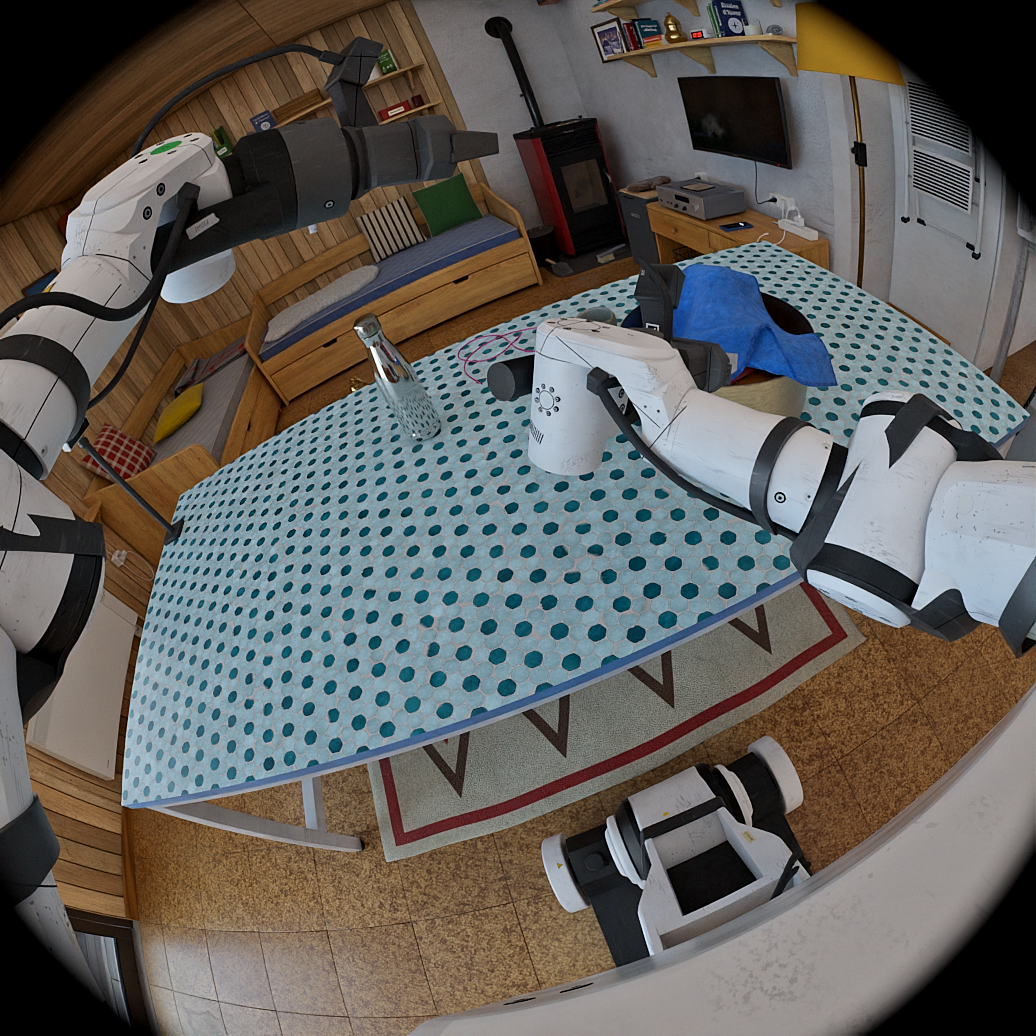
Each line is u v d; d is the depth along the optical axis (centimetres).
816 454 25.4
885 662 100.5
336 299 279.0
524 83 237.1
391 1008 82.2
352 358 300.0
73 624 14.4
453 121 258.6
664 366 30.1
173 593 86.8
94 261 16.0
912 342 63.6
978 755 5.8
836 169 118.3
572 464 38.4
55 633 13.6
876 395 22.4
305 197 25.2
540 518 66.7
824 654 109.1
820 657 109.1
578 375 33.9
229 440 223.1
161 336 300.6
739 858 40.4
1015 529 12.7
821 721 99.7
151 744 63.5
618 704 122.6
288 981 90.5
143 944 100.7
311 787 110.5
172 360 306.2
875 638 105.5
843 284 80.2
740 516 31.4
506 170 296.9
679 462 31.5
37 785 101.3
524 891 98.6
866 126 96.3
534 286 298.9
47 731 117.4
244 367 275.7
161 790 57.0
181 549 96.0
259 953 97.8
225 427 229.8
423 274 275.3
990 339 115.2
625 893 79.2
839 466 24.9
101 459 80.5
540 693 52.0
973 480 16.0
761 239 157.3
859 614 111.5
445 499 75.2
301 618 69.8
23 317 13.4
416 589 66.0
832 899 5.0
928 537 18.5
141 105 135.5
